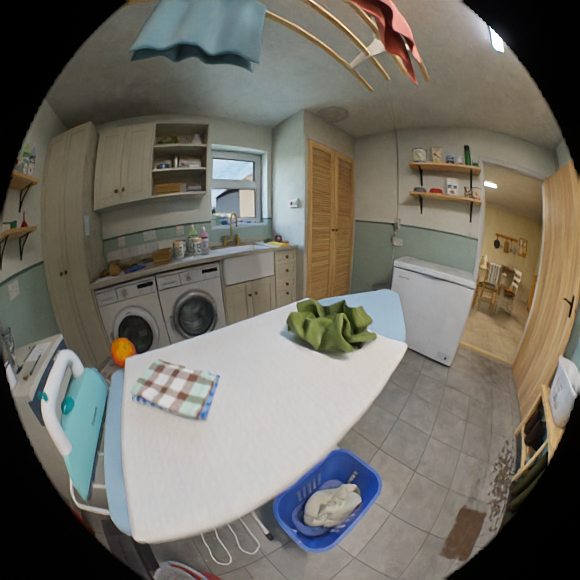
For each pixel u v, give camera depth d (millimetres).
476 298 2541
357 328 438
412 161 1700
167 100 977
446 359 1321
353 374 354
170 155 1376
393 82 891
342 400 291
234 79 1001
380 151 2000
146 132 962
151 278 1173
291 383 339
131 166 984
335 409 273
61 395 196
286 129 1860
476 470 371
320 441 216
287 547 341
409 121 1417
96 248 956
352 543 327
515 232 2355
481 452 456
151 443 170
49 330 414
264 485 153
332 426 239
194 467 163
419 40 341
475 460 439
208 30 174
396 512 420
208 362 379
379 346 434
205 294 1493
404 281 1639
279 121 1887
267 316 577
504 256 2840
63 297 599
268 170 2229
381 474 666
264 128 2008
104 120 671
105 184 850
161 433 194
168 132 1231
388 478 629
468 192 1145
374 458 774
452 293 1244
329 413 267
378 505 495
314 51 733
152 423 204
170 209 1575
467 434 651
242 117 1699
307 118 1650
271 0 273
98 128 675
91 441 99
